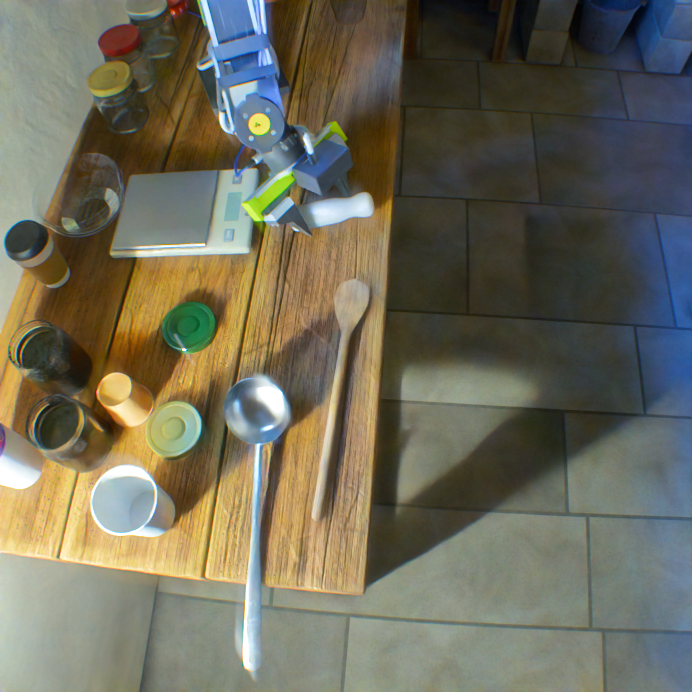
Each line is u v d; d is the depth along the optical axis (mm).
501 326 1767
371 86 996
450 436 1634
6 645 867
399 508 1558
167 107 1004
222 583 1496
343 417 745
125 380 721
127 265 862
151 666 1414
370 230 864
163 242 846
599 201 1950
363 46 1045
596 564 1466
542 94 2181
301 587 662
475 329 1767
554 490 1554
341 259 845
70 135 979
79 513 708
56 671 1013
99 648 1182
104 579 1205
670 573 1442
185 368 785
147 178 902
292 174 805
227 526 695
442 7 2441
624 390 1661
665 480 1545
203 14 666
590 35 2217
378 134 945
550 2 2007
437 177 2021
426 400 1682
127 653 1321
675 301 1775
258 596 657
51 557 687
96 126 996
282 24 1088
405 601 1457
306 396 760
